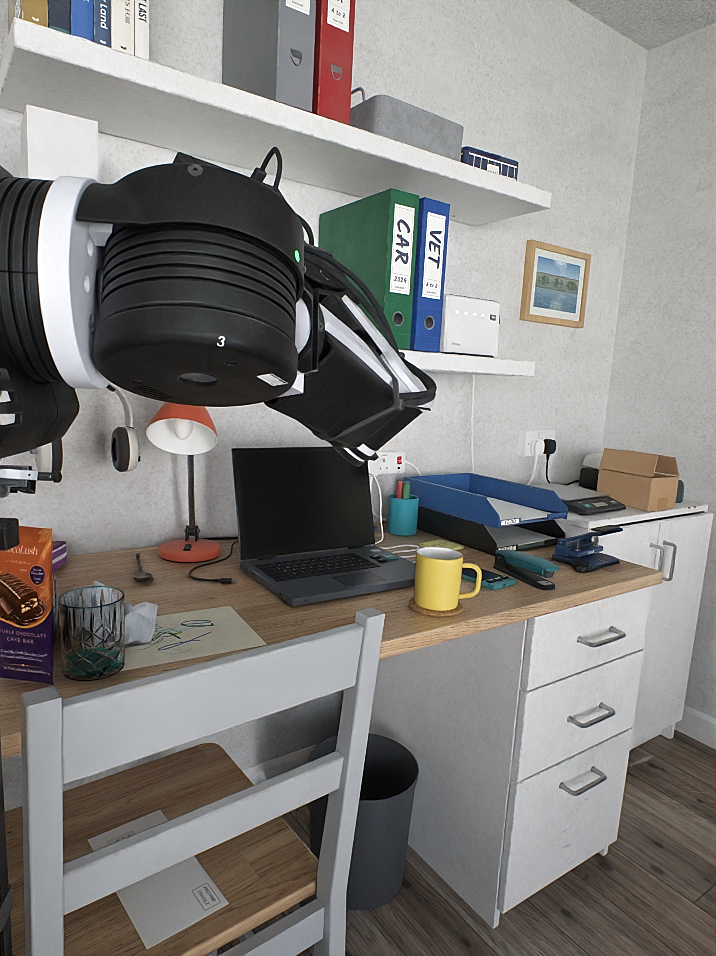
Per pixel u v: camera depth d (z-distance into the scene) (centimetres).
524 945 126.4
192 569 122.0
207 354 28.2
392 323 131.2
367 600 110.9
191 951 73.2
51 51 90.8
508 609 110.0
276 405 38.1
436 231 133.6
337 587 112.2
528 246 190.0
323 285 52.6
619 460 184.2
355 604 108.7
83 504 129.8
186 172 27.9
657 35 198.7
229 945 123.1
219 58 130.3
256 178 60.9
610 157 206.2
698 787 180.4
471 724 132.0
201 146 124.7
